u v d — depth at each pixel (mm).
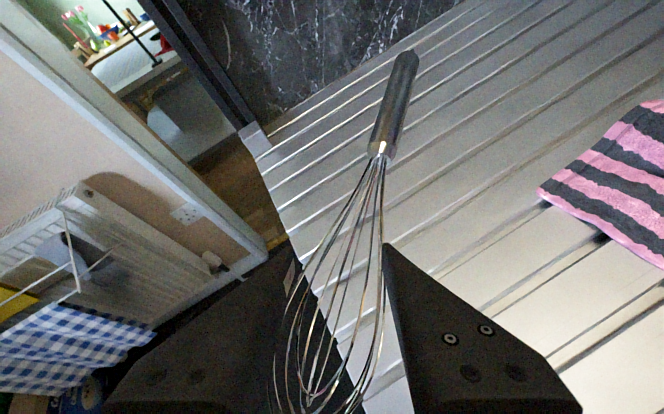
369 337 226
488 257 229
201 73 384
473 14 476
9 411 973
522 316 197
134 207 931
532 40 377
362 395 123
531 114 308
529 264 215
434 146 325
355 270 273
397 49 499
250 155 1989
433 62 432
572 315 187
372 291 248
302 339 1049
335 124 427
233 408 67
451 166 307
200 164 2181
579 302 190
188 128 2084
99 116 723
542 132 283
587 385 165
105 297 999
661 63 281
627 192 214
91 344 799
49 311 662
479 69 381
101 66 2191
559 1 408
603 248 204
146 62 1585
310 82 494
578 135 266
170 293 1116
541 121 292
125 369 1262
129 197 903
